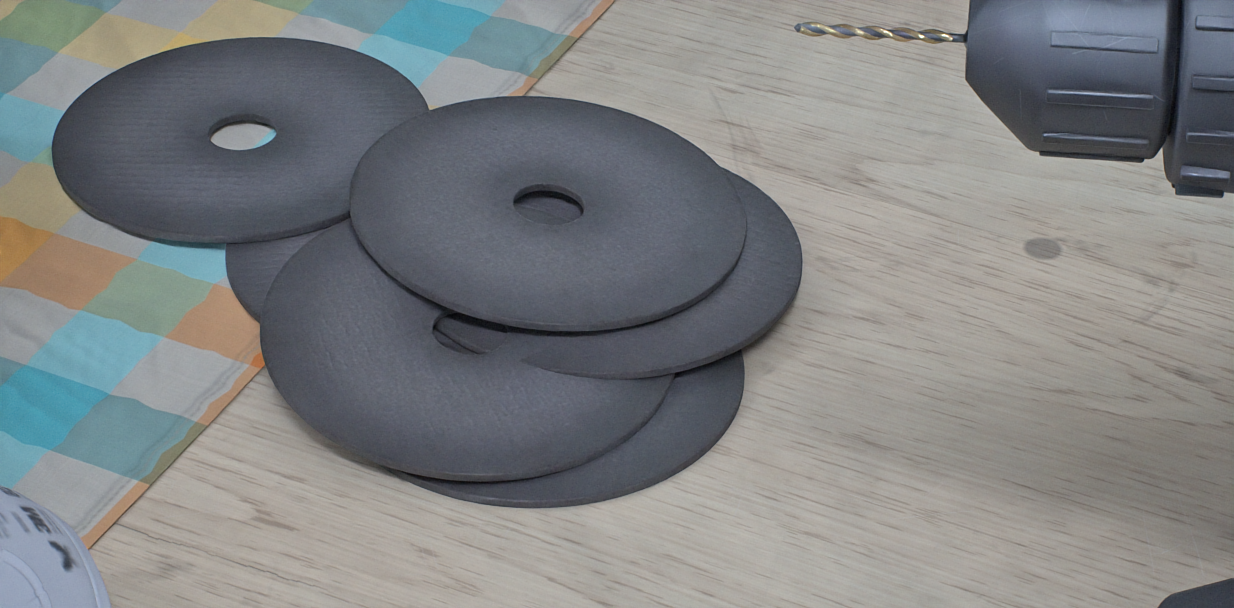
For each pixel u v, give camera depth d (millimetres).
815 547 886
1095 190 1037
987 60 689
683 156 1028
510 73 1092
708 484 908
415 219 984
